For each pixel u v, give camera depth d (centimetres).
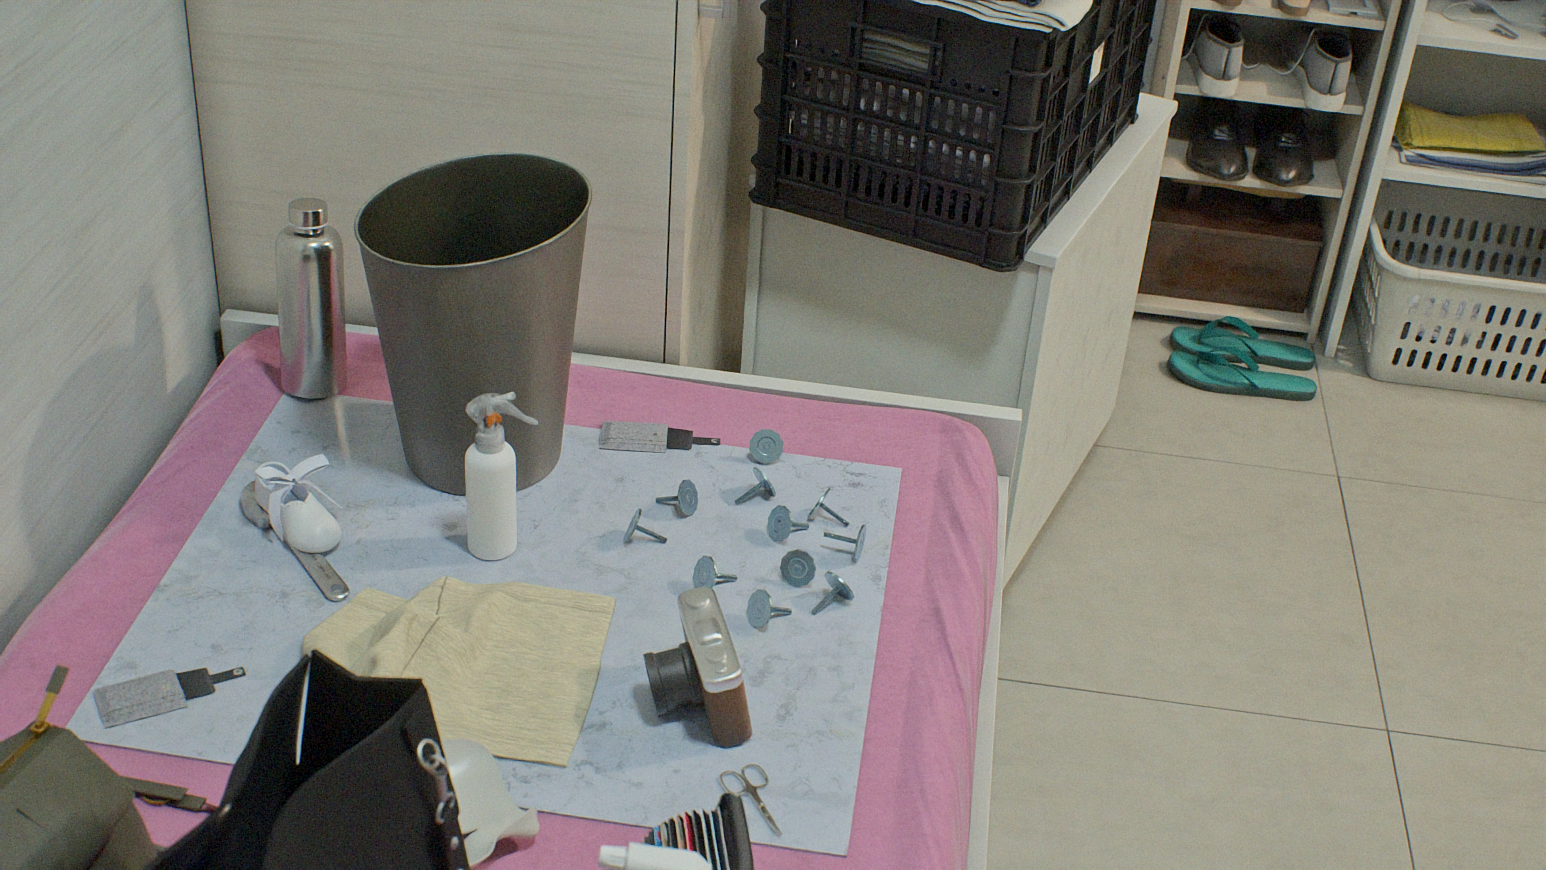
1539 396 319.9
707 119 218.8
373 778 125.5
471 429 188.3
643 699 170.7
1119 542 279.4
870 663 176.8
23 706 163.7
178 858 119.7
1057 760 239.7
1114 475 293.9
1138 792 235.7
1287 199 337.8
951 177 219.3
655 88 202.9
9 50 168.3
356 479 195.9
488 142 209.3
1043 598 267.2
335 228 218.3
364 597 179.5
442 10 201.2
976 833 172.1
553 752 163.7
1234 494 291.6
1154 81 329.1
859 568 188.8
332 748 137.6
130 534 184.4
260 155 214.2
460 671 170.5
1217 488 292.7
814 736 168.1
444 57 204.3
